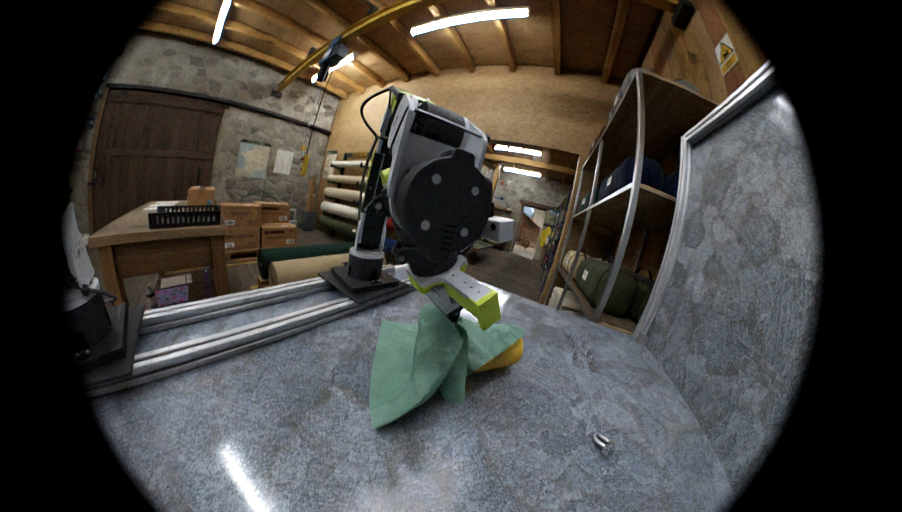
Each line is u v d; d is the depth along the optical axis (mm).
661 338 414
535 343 455
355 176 3608
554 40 1345
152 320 112
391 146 147
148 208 413
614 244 1868
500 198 8841
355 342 330
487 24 1503
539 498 112
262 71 2108
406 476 135
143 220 288
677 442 119
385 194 172
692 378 218
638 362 389
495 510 104
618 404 248
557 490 118
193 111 1339
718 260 236
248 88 2074
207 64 1084
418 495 116
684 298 358
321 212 4606
